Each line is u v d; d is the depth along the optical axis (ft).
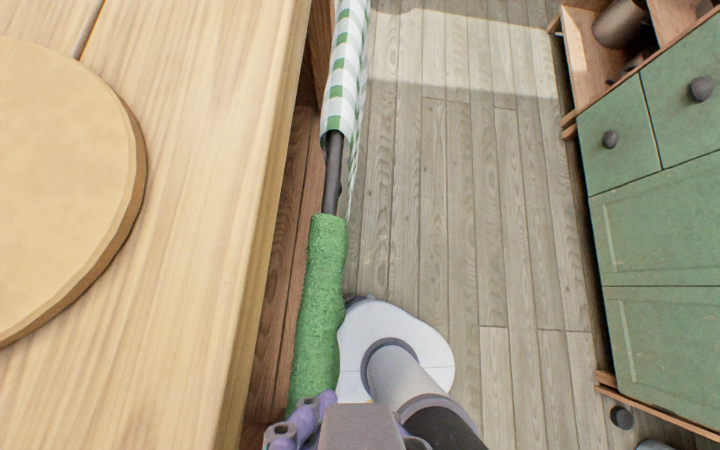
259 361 2.206
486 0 4.648
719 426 2.078
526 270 3.459
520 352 3.186
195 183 0.404
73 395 0.322
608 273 3.065
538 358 3.202
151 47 0.454
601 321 3.402
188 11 0.481
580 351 3.271
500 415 2.984
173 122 0.425
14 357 0.325
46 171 0.352
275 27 0.494
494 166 3.801
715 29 2.306
